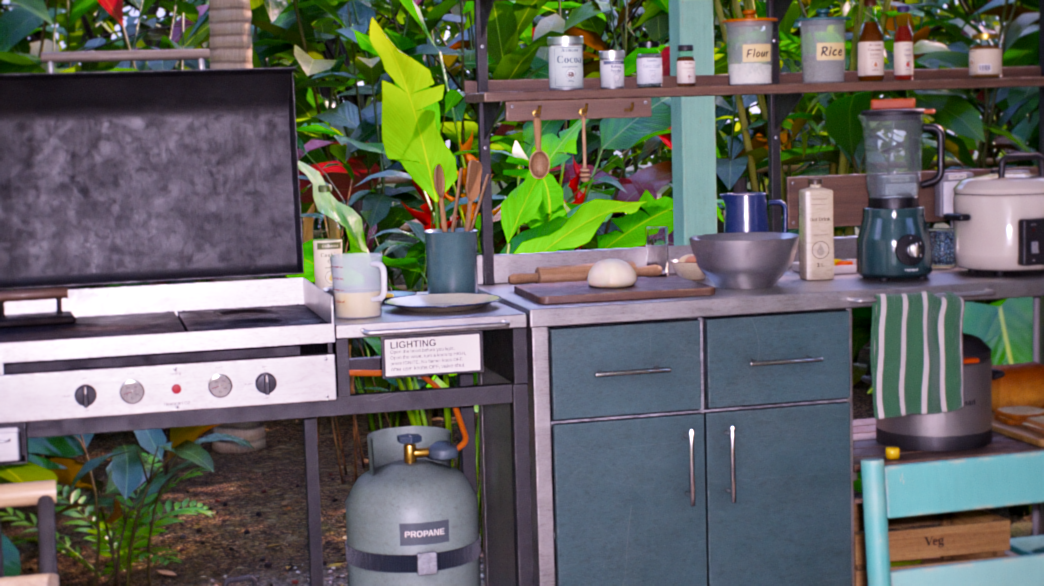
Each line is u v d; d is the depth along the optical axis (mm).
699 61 4329
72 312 3852
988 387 4069
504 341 3732
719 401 3776
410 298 3880
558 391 3682
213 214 4037
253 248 4059
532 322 3645
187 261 4021
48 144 3947
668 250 4303
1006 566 2350
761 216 4144
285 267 4073
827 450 3852
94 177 3972
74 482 5100
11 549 5024
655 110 7451
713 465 3787
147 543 5803
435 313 3702
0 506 2048
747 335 3778
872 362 3816
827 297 3808
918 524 4377
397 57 5425
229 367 3495
